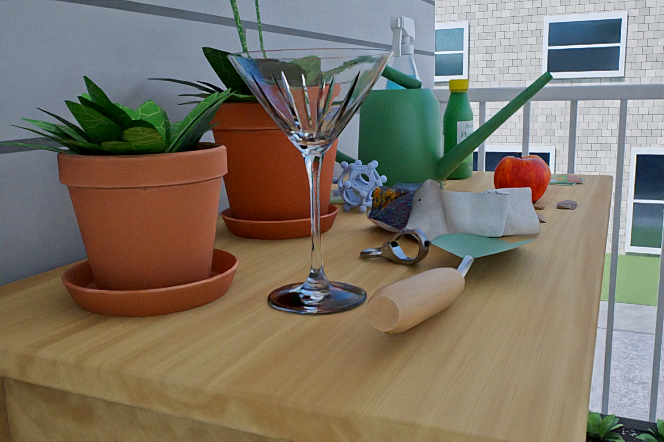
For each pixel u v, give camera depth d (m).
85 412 0.427
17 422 0.458
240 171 0.656
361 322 0.422
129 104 0.667
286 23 0.963
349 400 0.316
